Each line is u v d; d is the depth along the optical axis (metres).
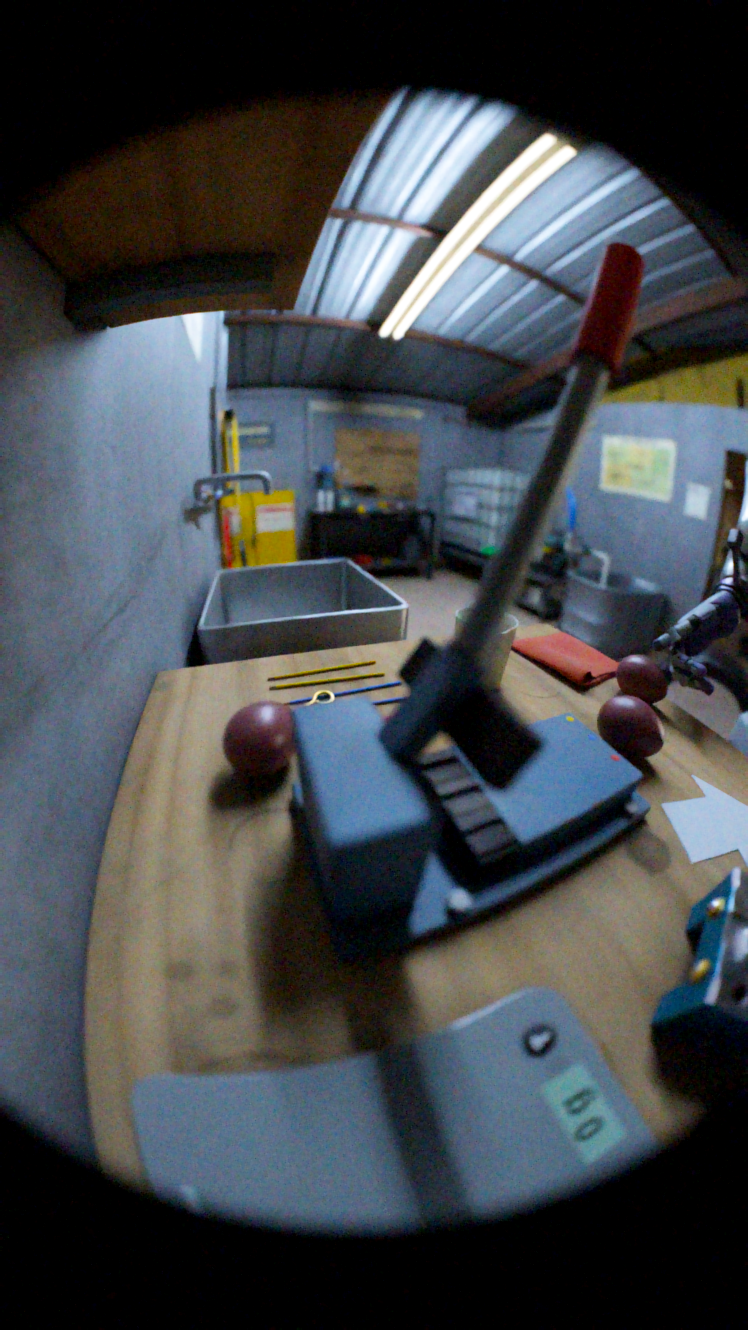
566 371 2.721
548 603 3.350
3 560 0.128
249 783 0.273
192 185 0.052
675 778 0.250
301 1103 0.067
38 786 0.144
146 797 0.247
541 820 0.194
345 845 0.123
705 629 0.331
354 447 3.914
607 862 0.190
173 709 0.360
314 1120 0.060
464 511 4.042
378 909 0.162
